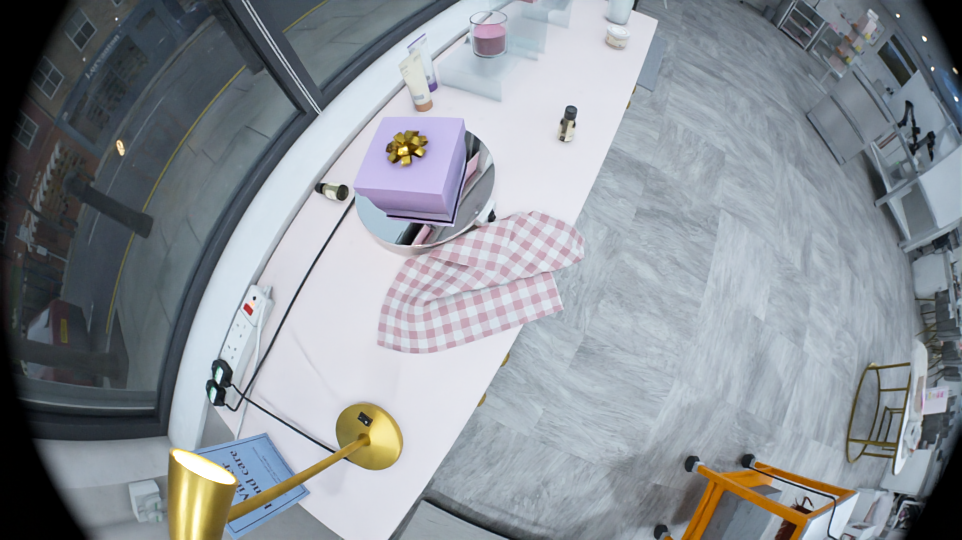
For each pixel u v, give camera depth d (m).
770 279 0.940
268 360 0.402
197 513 0.053
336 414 0.376
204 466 0.094
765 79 1.446
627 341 0.912
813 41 1.761
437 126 0.389
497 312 0.422
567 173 0.492
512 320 0.417
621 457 0.781
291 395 0.384
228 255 0.448
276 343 0.413
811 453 0.605
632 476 0.751
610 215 1.058
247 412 0.368
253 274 0.434
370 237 0.467
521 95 0.558
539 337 0.932
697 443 0.763
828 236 0.984
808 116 1.301
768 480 0.485
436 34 0.628
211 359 0.378
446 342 0.409
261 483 0.252
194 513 0.051
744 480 0.512
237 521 0.154
